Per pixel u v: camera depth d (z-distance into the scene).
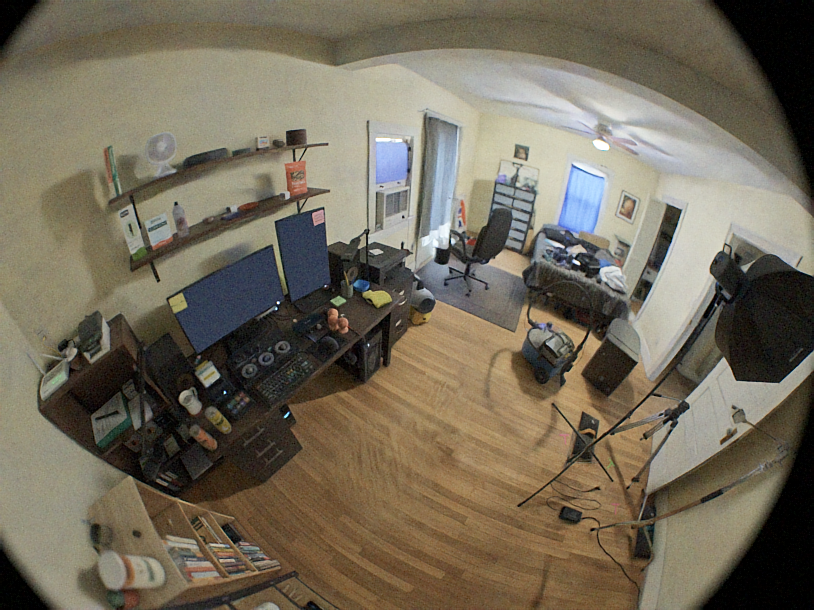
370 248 2.028
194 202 0.962
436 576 0.730
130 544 0.199
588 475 1.051
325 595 0.622
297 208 1.537
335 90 1.298
